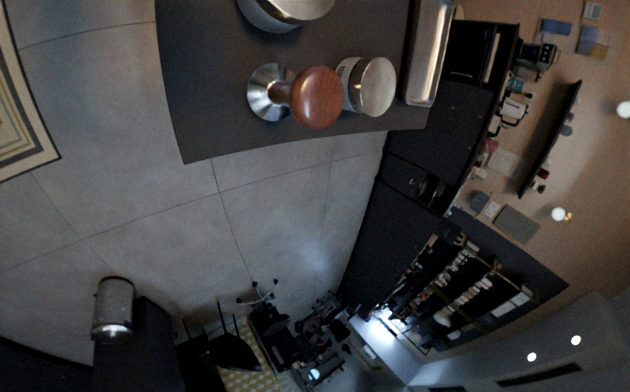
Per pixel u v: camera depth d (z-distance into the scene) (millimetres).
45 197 324
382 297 2492
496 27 596
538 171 828
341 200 1835
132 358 544
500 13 685
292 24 104
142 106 510
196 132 136
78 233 482
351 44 177
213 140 150
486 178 1327
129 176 595
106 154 483
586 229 607
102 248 600
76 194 434
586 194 592
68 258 462
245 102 150
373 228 2263
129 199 634
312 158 1290
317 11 95
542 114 763
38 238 322
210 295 1349
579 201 646
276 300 2193
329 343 4205
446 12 218
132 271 777
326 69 93
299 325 3309
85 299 576
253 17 99
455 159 1200
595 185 523
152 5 325
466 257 1656
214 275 1266
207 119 137
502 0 616
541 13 454
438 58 282
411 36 208
